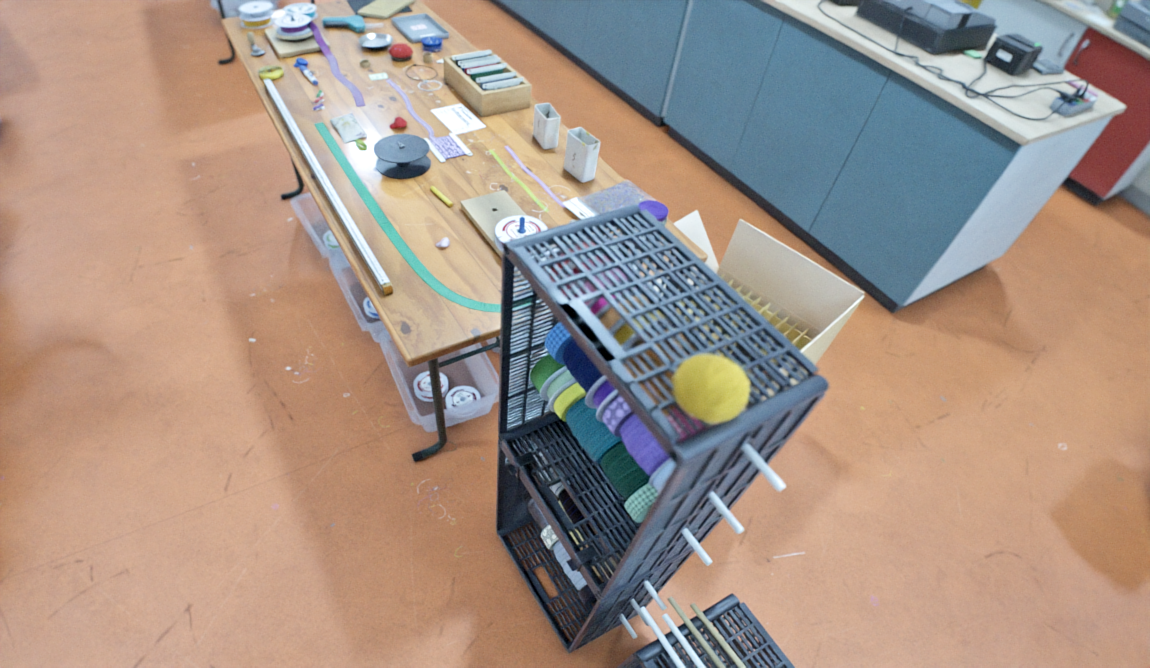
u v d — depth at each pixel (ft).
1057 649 4.937
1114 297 8.452
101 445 5.612
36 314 6.614
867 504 5.885
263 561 5.053
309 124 5.284
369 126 5.326
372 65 6.118
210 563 4.987
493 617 4.926
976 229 6.767
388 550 5.230
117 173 8.492
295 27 6.136
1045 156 6.197
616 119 10.501
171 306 6.877
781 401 2.133
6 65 10.679
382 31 6.700
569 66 11.750
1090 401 7.011
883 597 5.248
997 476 6.195
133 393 6.046
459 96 5.802
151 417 5.881
